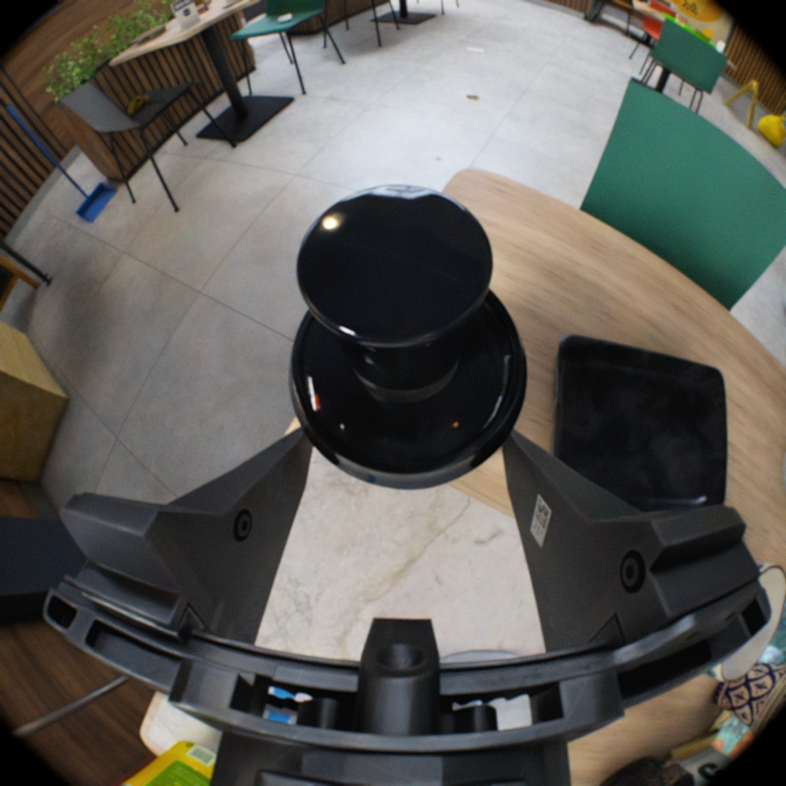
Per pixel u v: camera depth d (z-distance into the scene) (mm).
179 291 1181
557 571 79
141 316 1173
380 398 92
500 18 1814
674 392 232
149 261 1245
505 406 91
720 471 193
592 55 1599
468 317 52
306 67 1601
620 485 220
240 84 1627
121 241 1311
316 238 56
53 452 1065
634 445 226
